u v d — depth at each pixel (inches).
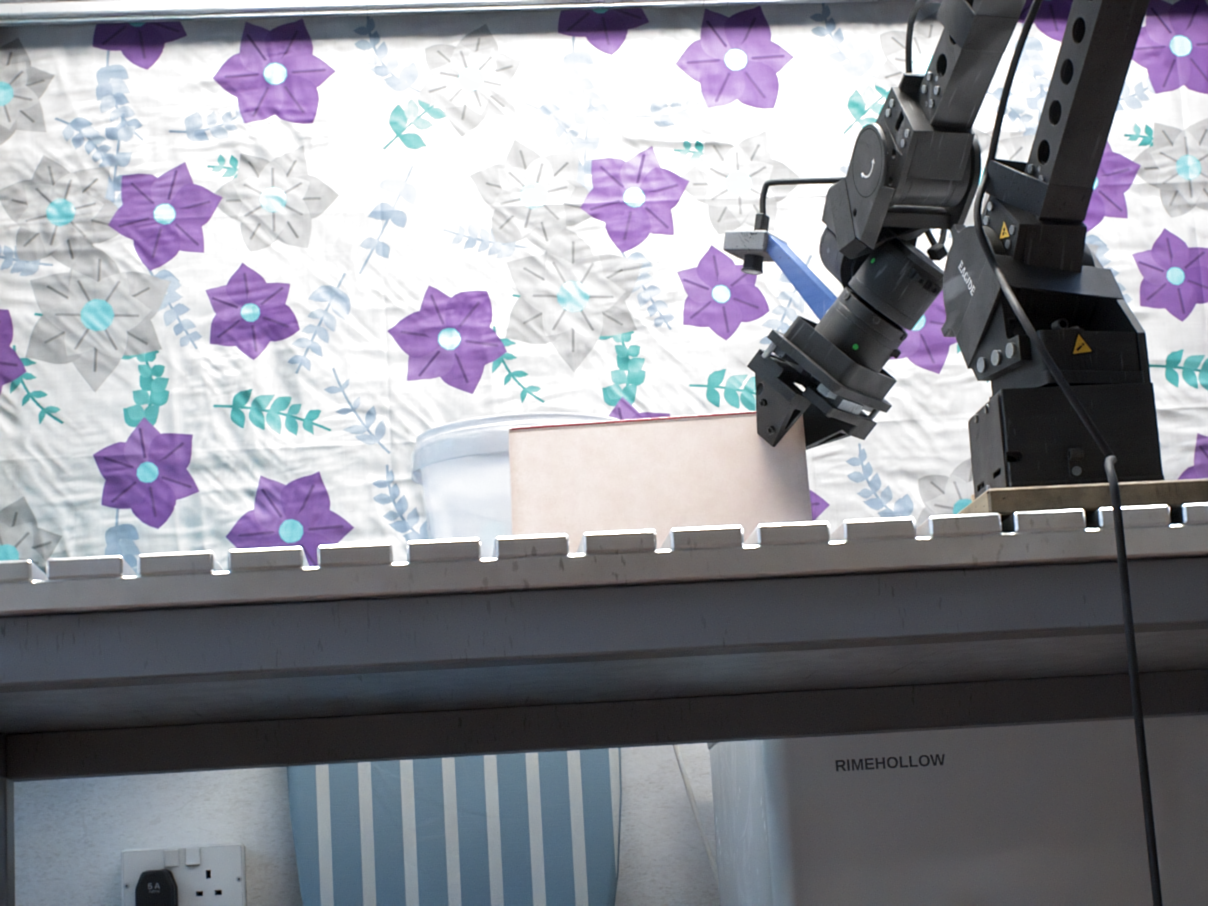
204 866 110.90
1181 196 89.54
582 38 88.92
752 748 92.16
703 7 89.54
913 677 80.45
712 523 66.66
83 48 87.32
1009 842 88.30
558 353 86.44
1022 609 53.86
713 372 86.76
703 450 67.60
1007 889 87.95
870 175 64.83
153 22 87.73
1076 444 56.07
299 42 88.02
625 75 88.76
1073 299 58.89
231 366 85.40
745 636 53.24
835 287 87.76
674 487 67.18
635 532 53.11
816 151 88.76
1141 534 54.01
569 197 87.65
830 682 80.38
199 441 84.77
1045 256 58.18
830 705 82.73
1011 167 59.23
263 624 52.45
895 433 86.84
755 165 88.46
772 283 87.60
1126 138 89.83
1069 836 88.48
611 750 111.50
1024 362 57.13
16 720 75.87
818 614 53.47
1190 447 87.61
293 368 85.56
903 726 82.79
